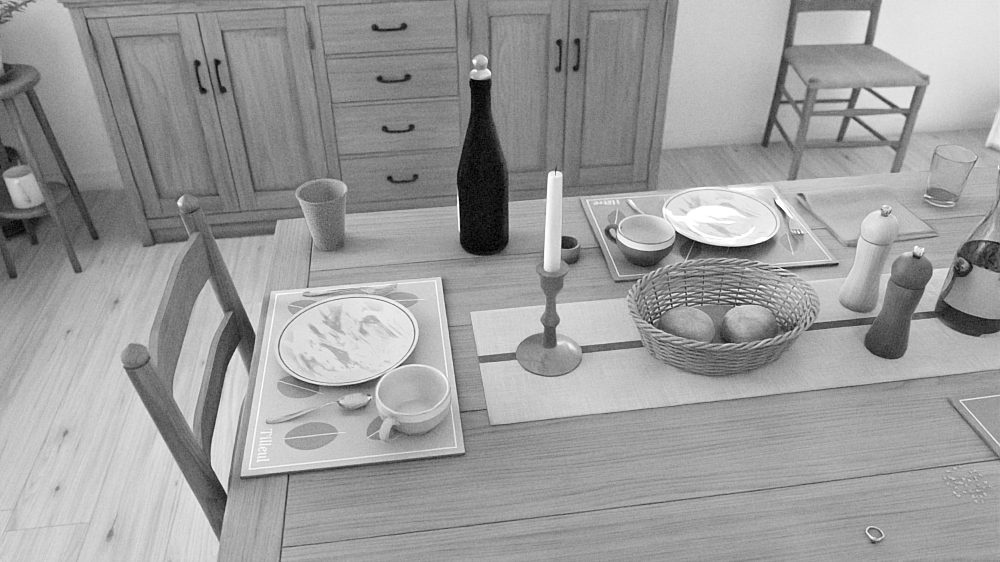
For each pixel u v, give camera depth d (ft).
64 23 8.988
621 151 9.183
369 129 8.591
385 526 2.883
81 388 7.093
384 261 4.314
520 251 4.383
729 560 2.748
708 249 4.353
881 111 9.378
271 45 7.932
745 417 3.319
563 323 3.848
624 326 3.825
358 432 3.247
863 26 10.372
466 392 3.460
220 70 7.997
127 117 8.140
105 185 10.154
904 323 3.511
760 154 10.833
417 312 3.909
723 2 9.928
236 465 3.126
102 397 6.995
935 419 3.295
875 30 10.011
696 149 10.975
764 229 4.450
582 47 8.387
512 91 8.572
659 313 3.849
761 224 4.508
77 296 8.256
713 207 4.693
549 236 3.249
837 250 4.365
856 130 11.238
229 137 8.421
